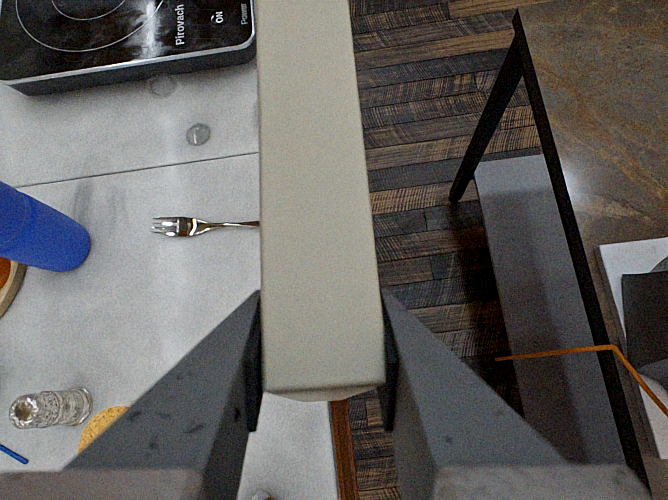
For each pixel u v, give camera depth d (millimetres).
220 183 604
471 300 1435
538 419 1116
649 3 746
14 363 556
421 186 1558
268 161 116
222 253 576
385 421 100
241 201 594
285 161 116
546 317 1183
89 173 624
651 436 557
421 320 1430
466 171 1293
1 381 551
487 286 1444
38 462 520
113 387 538
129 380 539
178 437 68
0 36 625
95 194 614
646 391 533
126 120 644
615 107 698
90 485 55
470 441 69
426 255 1488
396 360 94
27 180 628
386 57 1718
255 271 565
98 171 623
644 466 560
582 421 1107
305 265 107
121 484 55
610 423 1101
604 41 733
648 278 545
